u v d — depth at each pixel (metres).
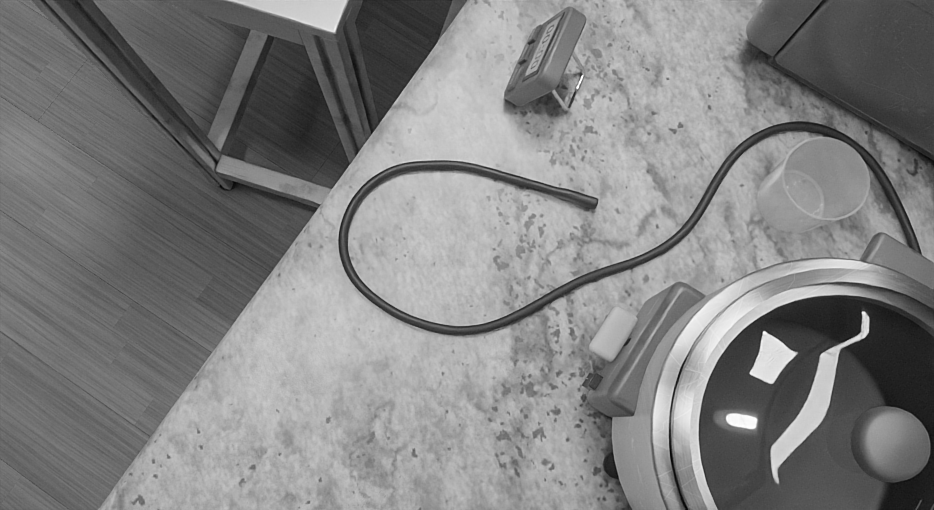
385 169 0.682
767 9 0.639
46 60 1.687
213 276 1.597
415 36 1.704
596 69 0.709
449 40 0.713
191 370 1.560
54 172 1.638
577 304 0.667
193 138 1.381
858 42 0.605
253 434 0.644
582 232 0.679
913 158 0.694
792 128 0.692
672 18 0.719
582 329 0.663
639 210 0.683
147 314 1.581
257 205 1.627
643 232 0.680
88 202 1.626
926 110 0.626
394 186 0.686
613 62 0.711
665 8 0.721
